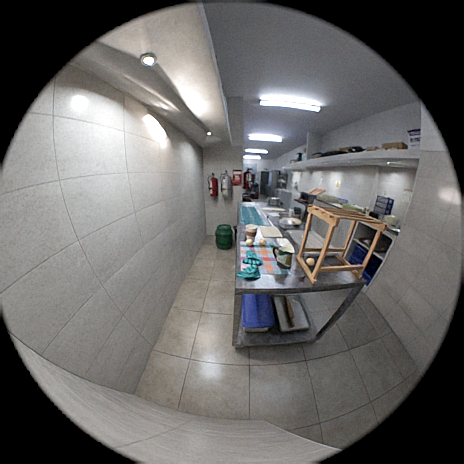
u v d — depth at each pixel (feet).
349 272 1.927
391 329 2.356
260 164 31.876
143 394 1.717
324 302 4.319
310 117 6.873
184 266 5.871
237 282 1.927
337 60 1.609
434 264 1.306
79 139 0.994
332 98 3.969
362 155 4.623
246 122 9.681
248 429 0.877
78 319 1.131
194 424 0.920
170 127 3.484
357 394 1.266
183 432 0.589
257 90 4.913
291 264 2.177
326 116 6.036
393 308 2.579
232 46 2.090
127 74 0.975
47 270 0.801
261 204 7.421
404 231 2.513
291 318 3.212
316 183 12.785
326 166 10.315
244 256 2.561
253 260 2.430
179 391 1.985
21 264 0.472
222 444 0.448
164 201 3.927
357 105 3.582
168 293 4.280
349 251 5.781
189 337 3.417
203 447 0.368
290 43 1.611
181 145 4.570
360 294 4.261
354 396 1.260
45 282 0.752
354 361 2.075
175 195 4.668
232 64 3.058
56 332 0.729
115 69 0.767
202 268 6.619
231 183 8.477
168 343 3.152
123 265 2.305
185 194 5.632
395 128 2.637
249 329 3.024
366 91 2.333
